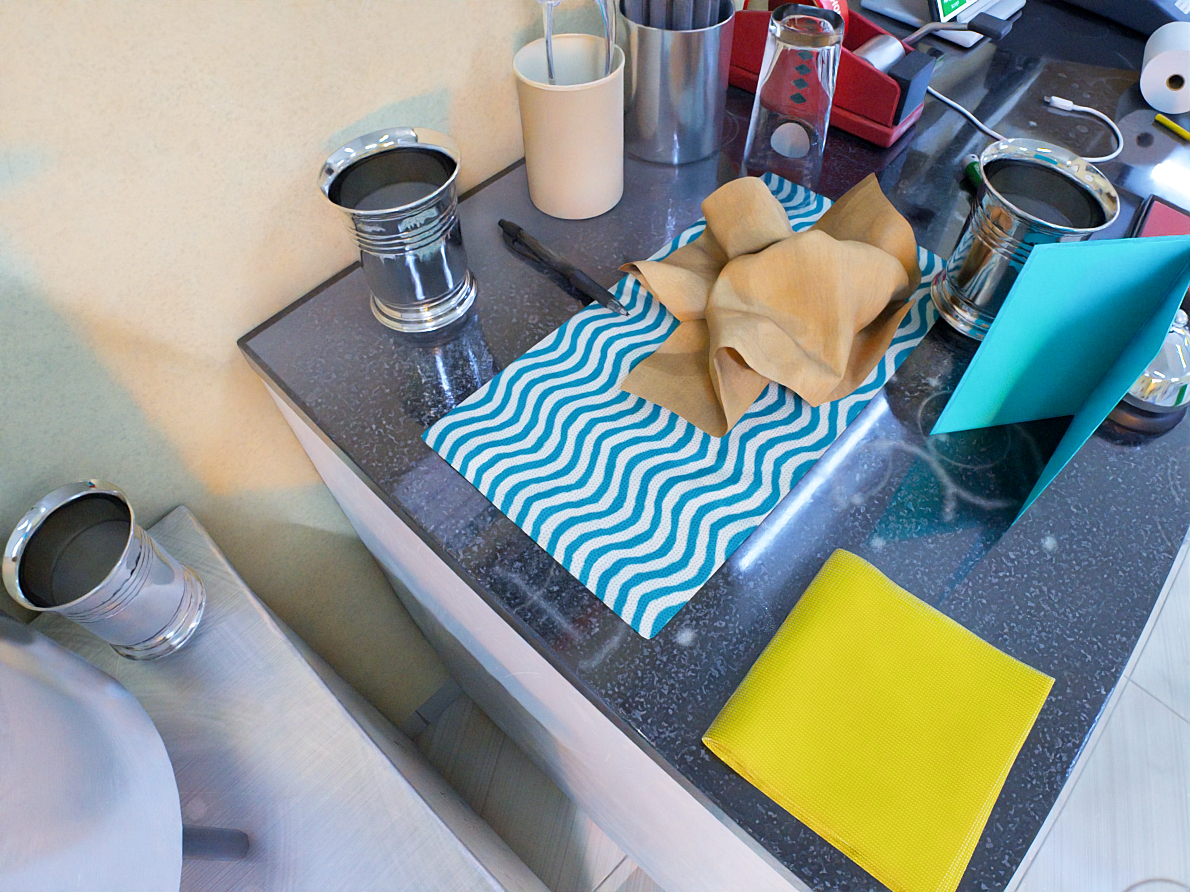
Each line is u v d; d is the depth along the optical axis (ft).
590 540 1.315
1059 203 1.453
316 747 1.430
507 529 1.338
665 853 2.075
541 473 1.398
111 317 1.380
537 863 3.553
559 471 1.399
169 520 1.743
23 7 0.962
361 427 1.480
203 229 1.430
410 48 1.545
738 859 1.276
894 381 1.508
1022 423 1.437
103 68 1.109
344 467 1.627
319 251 1.687
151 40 1.142
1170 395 1.336
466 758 3.865
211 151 1.348
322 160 1.550
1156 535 1.279
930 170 1.927
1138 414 1.392
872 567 1.242
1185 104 2.068
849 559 1.251
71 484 1.396
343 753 1.423
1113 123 2.059
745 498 1.353
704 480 1.378
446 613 1.998
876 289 1.439
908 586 1.248
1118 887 3.303
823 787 1.043
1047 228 1.283
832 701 1.121
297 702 1.484
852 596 1.203
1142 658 3.998
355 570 2.565
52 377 1.348
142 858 0.959
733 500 1.352
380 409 1.505
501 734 3.936
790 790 1.042
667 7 1.694
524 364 1.553
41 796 0.788
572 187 1.744
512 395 1.508
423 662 3.435
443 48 1.608
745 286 1.474
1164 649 4.018
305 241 1.641
